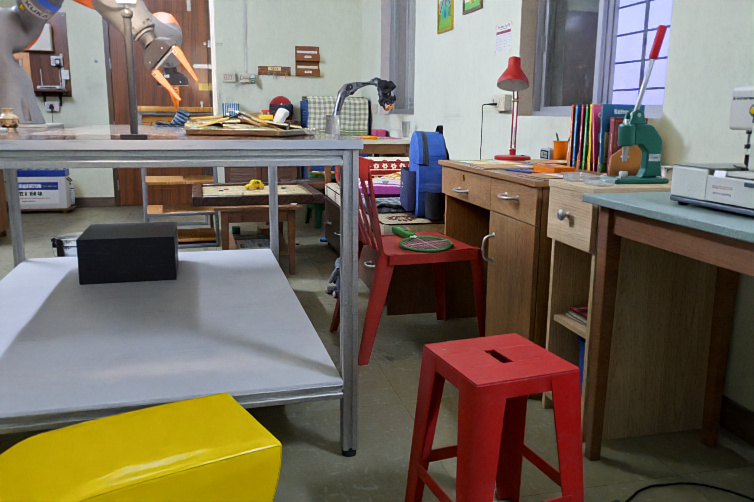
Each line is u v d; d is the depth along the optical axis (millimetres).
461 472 1329
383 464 1854
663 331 1982
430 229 3194
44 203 6249
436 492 1430
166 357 1995
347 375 1841
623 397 1994
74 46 6404
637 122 1945
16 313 2409
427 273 3227
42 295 2646
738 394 2039
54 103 6421
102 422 1347
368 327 2567
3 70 2594
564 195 1991
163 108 4507
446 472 1816
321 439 1992
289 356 2015
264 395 1787
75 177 6633
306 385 1814
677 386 2034
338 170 2731
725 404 2077
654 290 1946
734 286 1878
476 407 1280
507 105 3529
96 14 6396
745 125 1438
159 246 2871
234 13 6689
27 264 3174
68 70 6401
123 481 1144
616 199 1671
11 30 2585
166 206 4997
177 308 2493
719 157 2080
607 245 1753
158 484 1167
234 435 1305
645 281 1933
